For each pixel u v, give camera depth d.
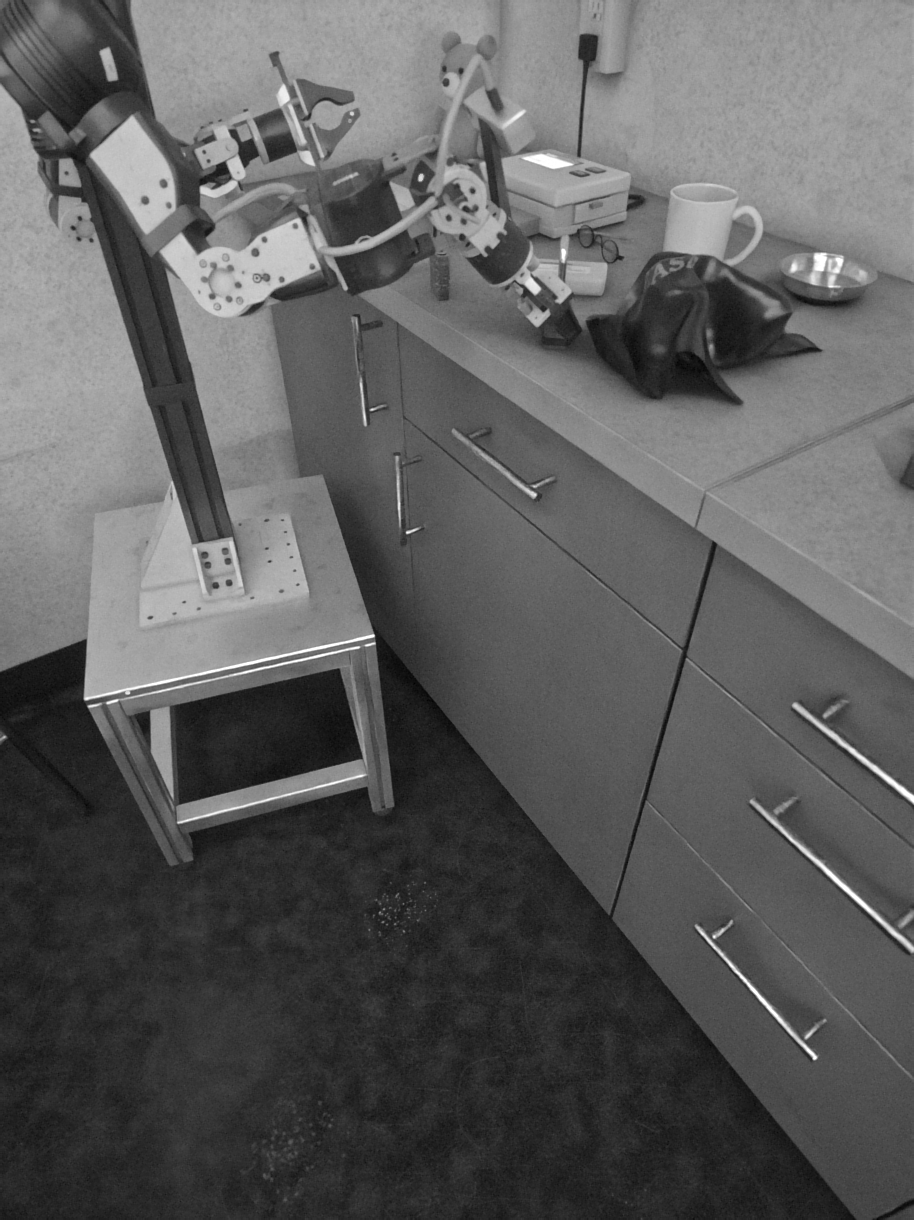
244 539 1.290
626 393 0.764
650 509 0.757
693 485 0.649
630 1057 1.152
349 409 1.323
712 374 0.709
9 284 1.217
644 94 1.197
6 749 1.575
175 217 0.680
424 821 1.445
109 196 0.848
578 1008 1.202
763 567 0.617
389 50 1.325
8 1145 1.079
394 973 1.244
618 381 0.783
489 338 0.860
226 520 1.160
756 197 1.103
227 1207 1.026
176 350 0.977
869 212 0.980
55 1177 1.052
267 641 1.130
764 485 0.646
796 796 0.730
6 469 1.375
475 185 0.679
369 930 1.295
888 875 0.673
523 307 0.755
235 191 1.138
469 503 1.077
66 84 0.642
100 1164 1.062
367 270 0.718
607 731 0.992
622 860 1.094
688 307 0.722
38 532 1.473
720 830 0.862
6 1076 1.142
